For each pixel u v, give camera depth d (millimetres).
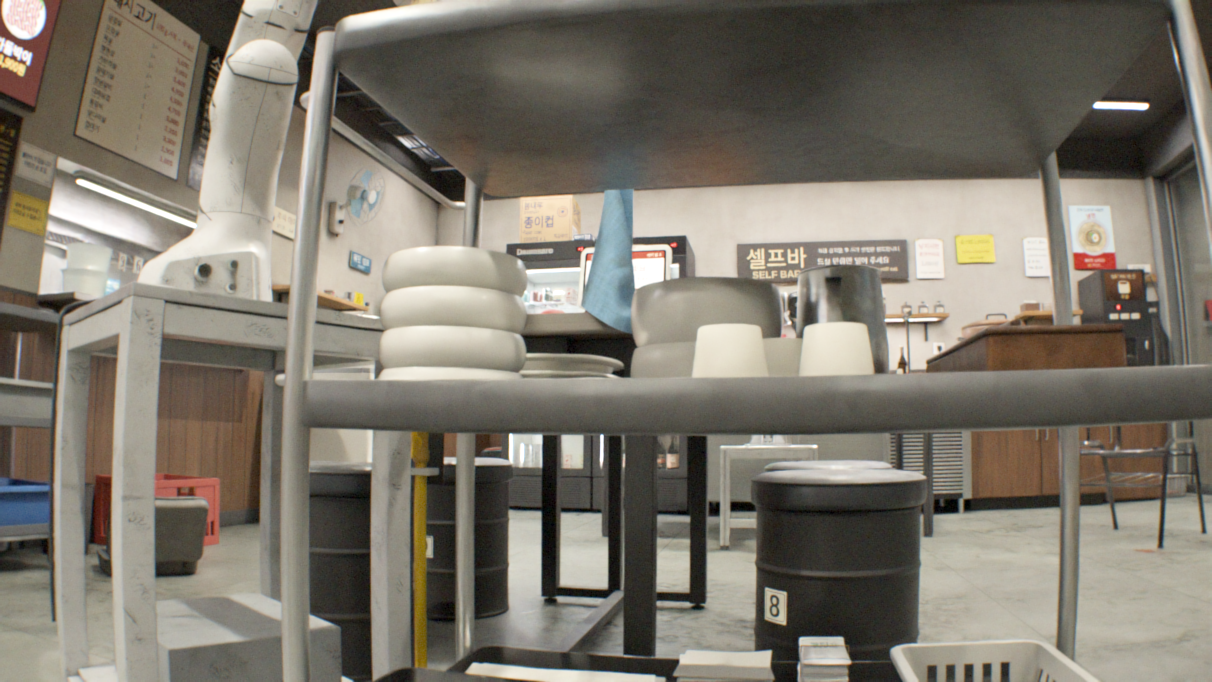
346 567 1477
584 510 5390
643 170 969
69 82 2687
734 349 587
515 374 684
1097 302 4903
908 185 5682
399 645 966
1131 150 5334
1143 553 2656
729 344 589
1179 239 5088
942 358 763
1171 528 3228
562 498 5253
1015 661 784
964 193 5584
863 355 578
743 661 857
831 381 528
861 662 902
